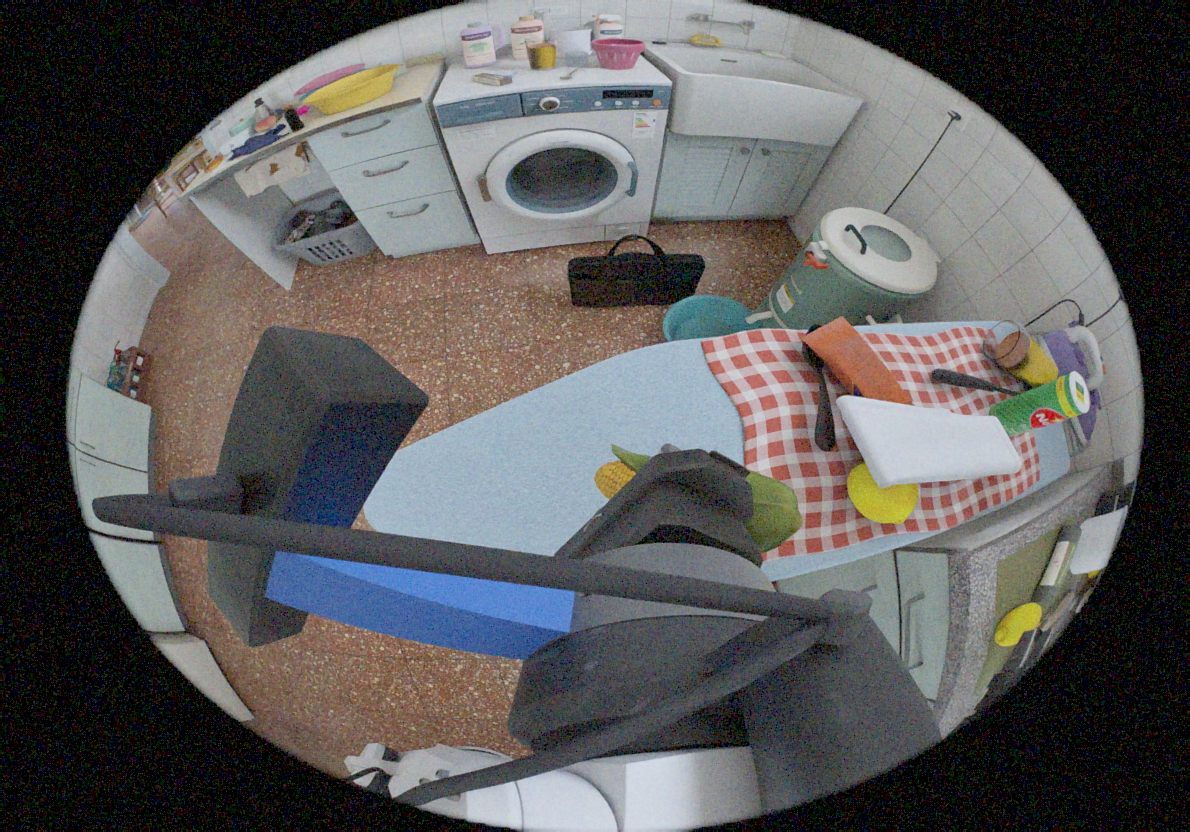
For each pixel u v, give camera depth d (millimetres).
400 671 1083
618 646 89
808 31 650
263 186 932
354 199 1115
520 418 484
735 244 1607
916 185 862
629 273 1281
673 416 486
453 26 670
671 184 1333
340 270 1570
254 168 828
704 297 1387
